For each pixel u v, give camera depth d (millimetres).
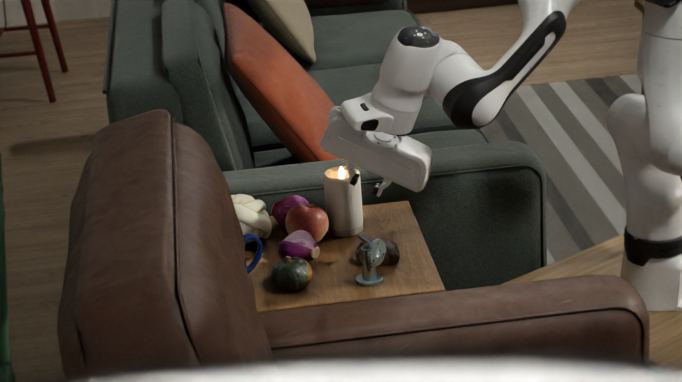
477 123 2413
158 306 1560
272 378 162
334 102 3791
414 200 2895
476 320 2329
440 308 2342
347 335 2311
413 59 2381
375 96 2445
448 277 2975
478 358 163
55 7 6278
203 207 1853
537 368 160
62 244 4125
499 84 2398
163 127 2033
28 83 5526
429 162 2497
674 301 2710
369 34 4309
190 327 1574
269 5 4035
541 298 2353
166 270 1605
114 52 3146
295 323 2327
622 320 2348
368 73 3954
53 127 5046
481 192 2907
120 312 1563
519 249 2969
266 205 2867
